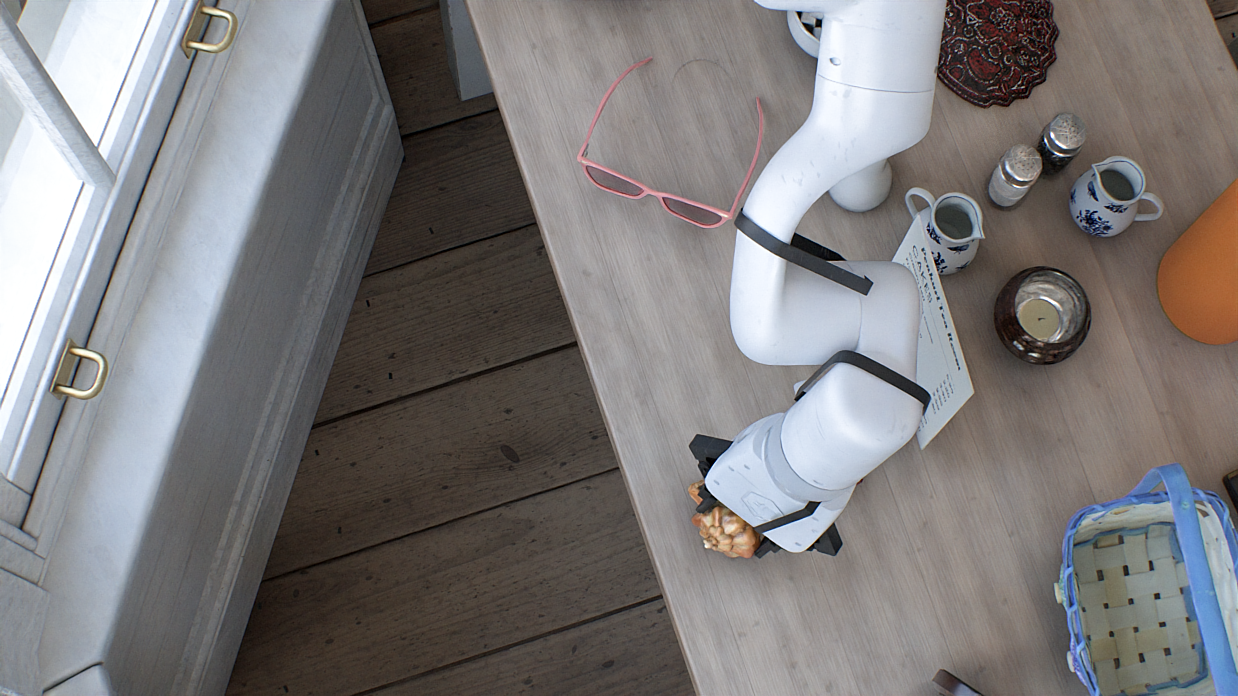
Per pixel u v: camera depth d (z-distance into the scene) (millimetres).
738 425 1585
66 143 1371
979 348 1609
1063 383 1602
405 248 2407
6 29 1174
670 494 1567
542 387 2363
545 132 1652
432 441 2340
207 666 2109
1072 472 1581
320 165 2078
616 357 1598
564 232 1627
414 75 2473
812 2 1198
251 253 1886
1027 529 1566
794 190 1234
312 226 2126
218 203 1585
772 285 1246
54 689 1471
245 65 1621
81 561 1499
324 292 2208
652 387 1592
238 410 2018
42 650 1478
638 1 1689
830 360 1280
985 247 1634
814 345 1272
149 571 1825
